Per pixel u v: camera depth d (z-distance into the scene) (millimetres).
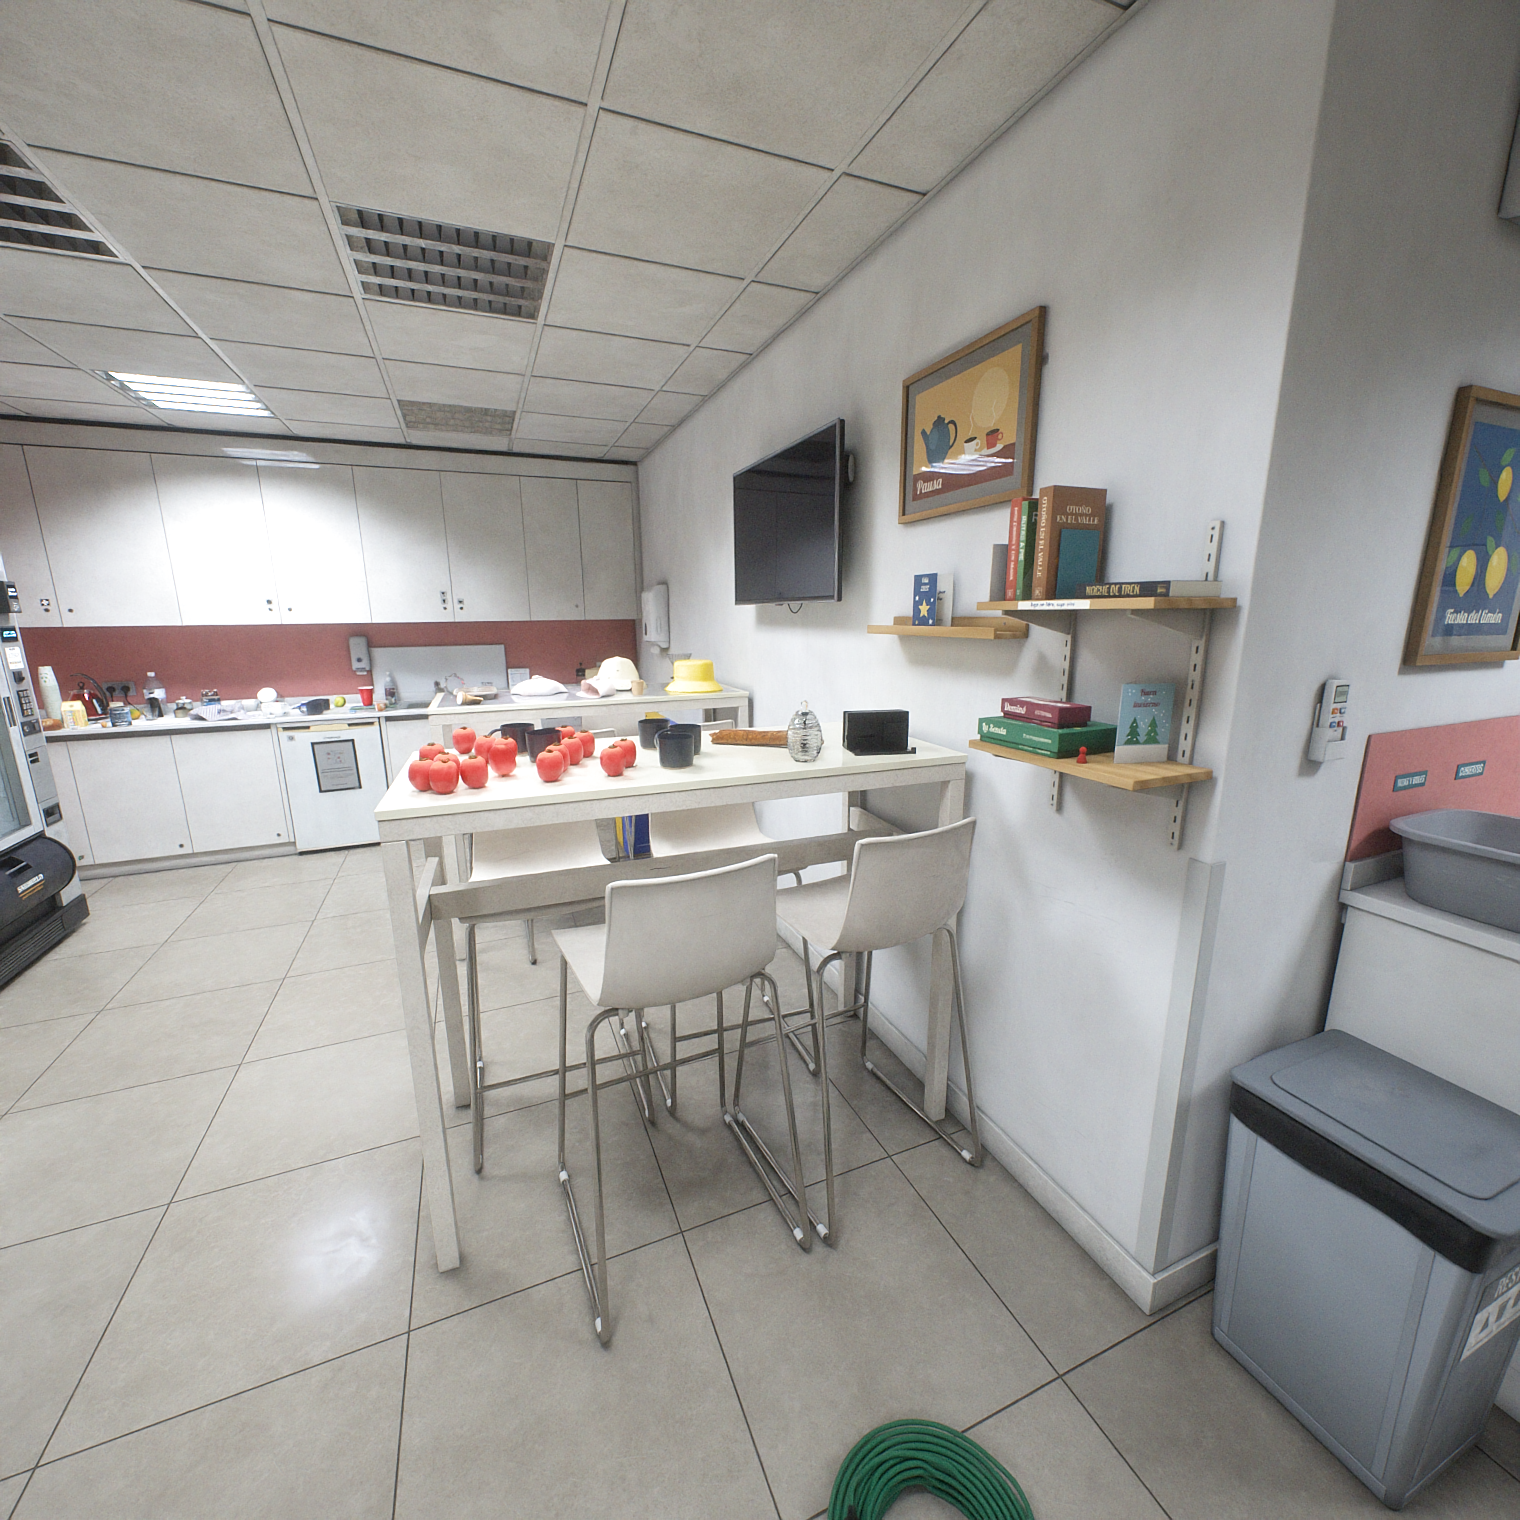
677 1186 1784
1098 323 1353
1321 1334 1195
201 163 1608
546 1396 1308
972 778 1828
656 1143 1929
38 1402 1307
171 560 3967
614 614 5001
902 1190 1765
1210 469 1178
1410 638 1339
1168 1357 1365
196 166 1619
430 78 1360
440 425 3876
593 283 2211
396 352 2775
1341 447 1154
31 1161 1887
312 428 3887
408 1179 1814
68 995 2717
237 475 4006
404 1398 1308
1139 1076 1425
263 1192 1778
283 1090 2160
